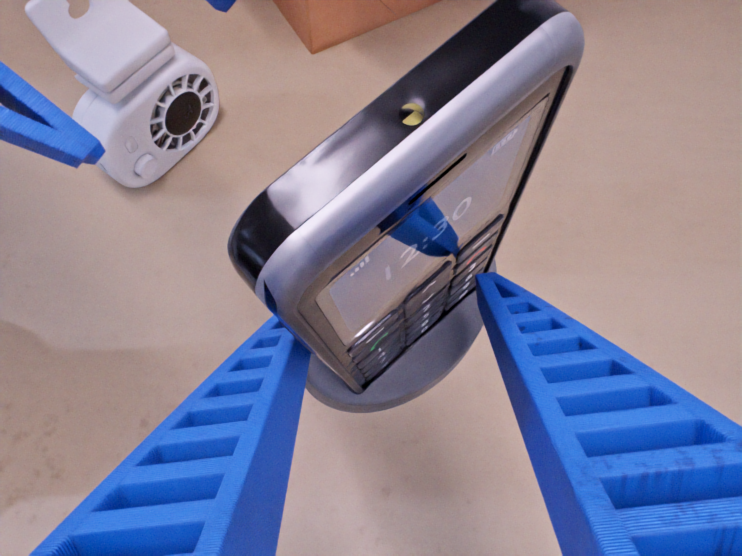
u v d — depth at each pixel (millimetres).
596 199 407
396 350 151
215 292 377
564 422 72
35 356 359
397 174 62
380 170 62
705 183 413
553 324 102
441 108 63
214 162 420
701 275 382
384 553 313
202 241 393
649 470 62
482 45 65
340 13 443
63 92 448
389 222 70
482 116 65
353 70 457
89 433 340
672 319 369
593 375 87
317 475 330
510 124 75
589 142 428
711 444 64
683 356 359
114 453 335
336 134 63
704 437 69
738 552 55
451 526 319
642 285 379
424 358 166
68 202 406
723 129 433
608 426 71
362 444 337
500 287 121
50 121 94
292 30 475
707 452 63
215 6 118
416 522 320
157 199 407
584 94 447
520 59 64
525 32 65
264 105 442
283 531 318
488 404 347
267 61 461
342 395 162
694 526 54
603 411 79
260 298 65
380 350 133
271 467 84
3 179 414
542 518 320
